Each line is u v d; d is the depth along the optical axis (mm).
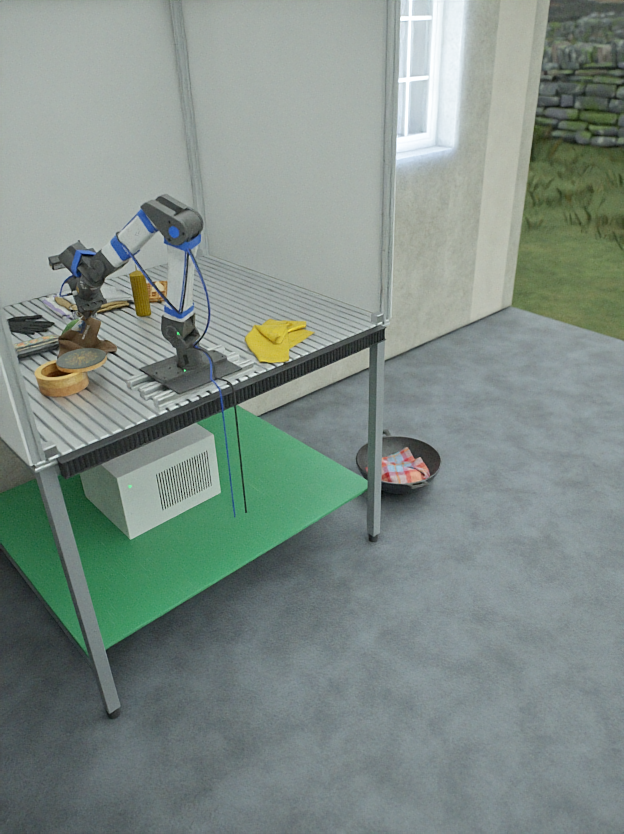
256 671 2070
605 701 1945
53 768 1817
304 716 1931
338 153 2026
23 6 2026
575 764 1785
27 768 1819
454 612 2252
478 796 1719
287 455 2660
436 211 3717
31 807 1727
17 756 1850
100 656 1814
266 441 2753
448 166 3645
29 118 2149
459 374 3746
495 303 4454
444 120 3593
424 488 2849
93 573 2116
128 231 1600
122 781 1780
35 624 2259
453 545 2537
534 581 2364
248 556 2163
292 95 2080
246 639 2178
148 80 2363
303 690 2006
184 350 1714
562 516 2665
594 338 4107
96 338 1920
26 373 1855
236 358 1850
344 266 2187
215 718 1934
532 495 2786
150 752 1849
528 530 2598
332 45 1893
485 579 2379
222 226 2621
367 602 2301
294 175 2206
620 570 2398
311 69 1984
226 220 2586
